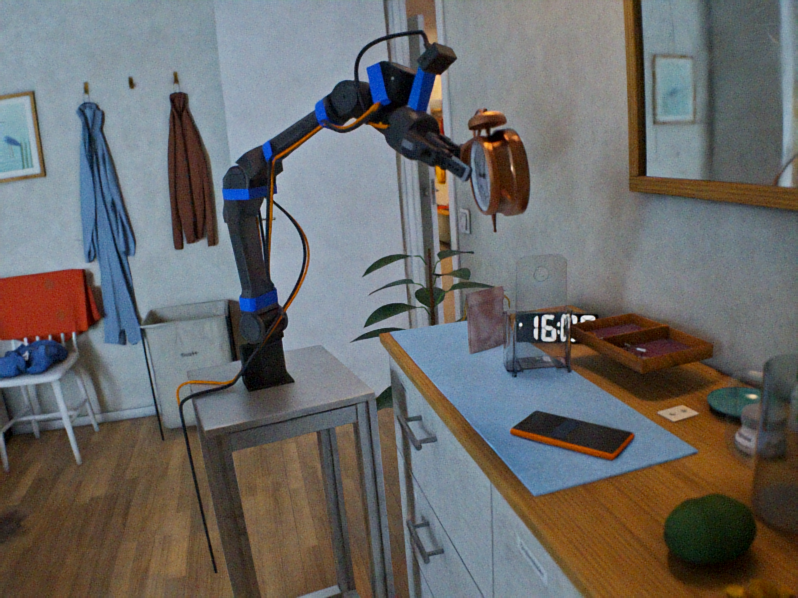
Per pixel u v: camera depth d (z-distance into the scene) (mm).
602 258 1351
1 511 2325
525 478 736
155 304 3119
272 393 1188
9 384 2560
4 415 2994
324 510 2249
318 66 2784
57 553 2042
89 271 3000
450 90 2132
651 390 955
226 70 2706
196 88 2921
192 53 2876
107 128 2863
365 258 3050
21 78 2705
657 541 593
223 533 1431
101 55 2774
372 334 1757
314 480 2469
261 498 2359
